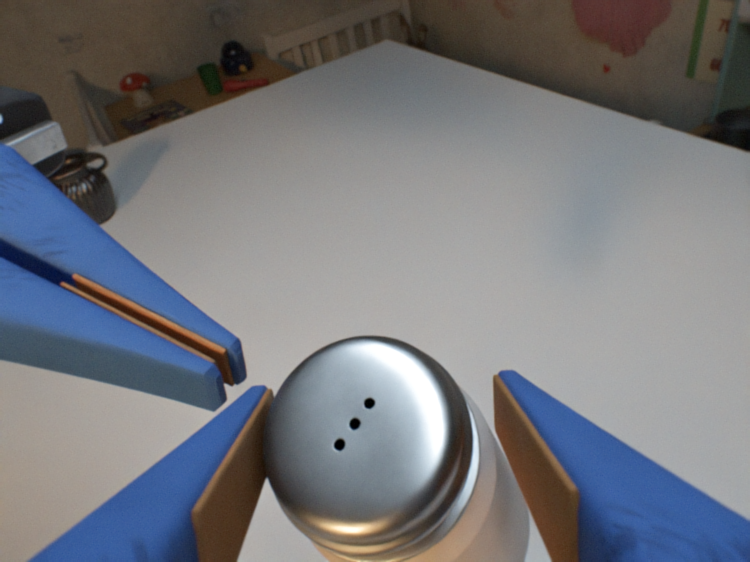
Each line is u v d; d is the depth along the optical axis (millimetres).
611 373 462
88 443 517
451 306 562
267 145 967
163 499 70
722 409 419
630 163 698
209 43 2326
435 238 658
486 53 2302
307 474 92
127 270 134
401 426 92
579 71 1907
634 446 410
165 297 128
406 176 786
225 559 77
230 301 642
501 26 2149
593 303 527
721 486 376
